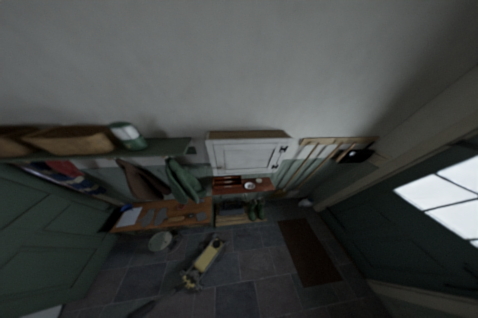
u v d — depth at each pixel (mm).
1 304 733
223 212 1732
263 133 807
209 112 711
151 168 1054
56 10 383
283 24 463
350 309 1137
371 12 463
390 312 1117
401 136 966
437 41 561
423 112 851
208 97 644
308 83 645
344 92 706
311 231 1705
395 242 1054
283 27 469
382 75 654
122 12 400
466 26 529
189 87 596
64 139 526
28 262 850
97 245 1297
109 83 548
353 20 475
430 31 529
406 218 975
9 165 822
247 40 486
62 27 411
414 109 866
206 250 1401
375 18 478
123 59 490
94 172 1018
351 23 481
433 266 863
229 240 1580
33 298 850
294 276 1314
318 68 594
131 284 1220
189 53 498
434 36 544
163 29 439
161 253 1323
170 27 437
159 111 674
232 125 801
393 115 889
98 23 412
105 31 428
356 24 485
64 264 1029
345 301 1179
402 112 876
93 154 620
